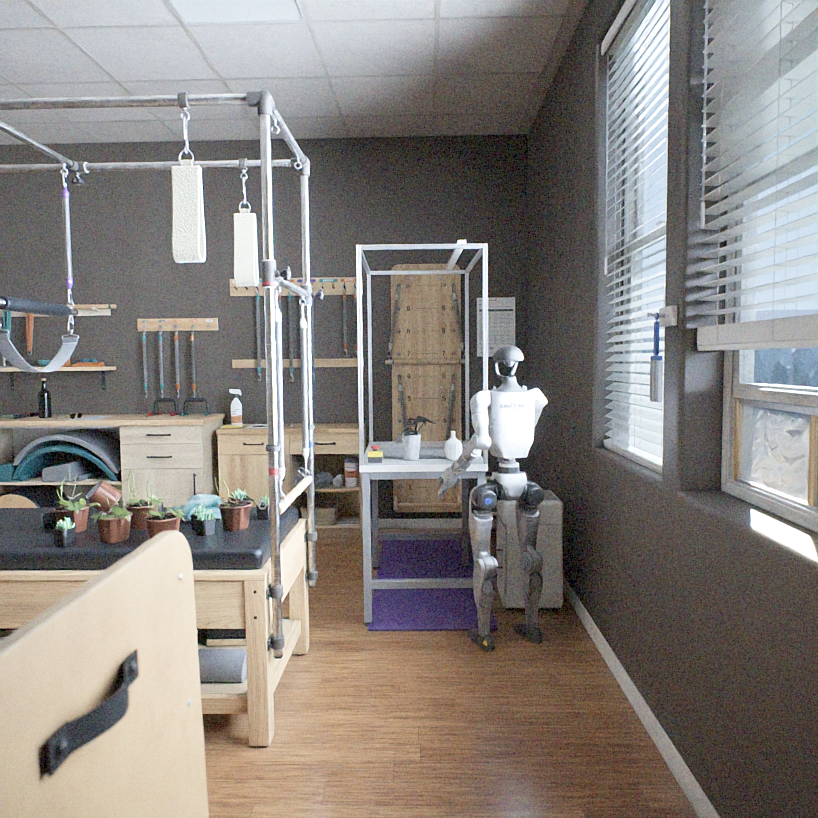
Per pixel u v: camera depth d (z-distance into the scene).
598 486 2.874
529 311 4.717
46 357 4.928
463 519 3.945
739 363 1.871
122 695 0.582
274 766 2.051
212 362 4.897
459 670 2.672
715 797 1.729
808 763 1.305
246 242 2.716
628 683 2.438
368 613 3.120
